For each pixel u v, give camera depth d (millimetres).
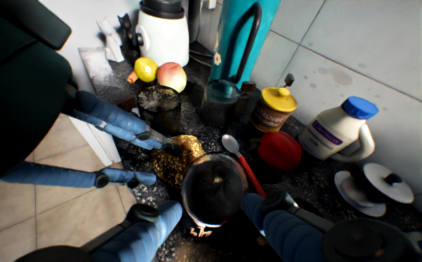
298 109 471
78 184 143
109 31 448
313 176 343
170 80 401
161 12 410
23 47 84
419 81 284
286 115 360
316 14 363
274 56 474
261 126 396
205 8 643
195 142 320
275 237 53
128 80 457
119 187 1056
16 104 78
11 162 85
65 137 1231
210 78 465
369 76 329
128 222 65
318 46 379
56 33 111
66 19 509
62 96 94
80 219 913
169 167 267
